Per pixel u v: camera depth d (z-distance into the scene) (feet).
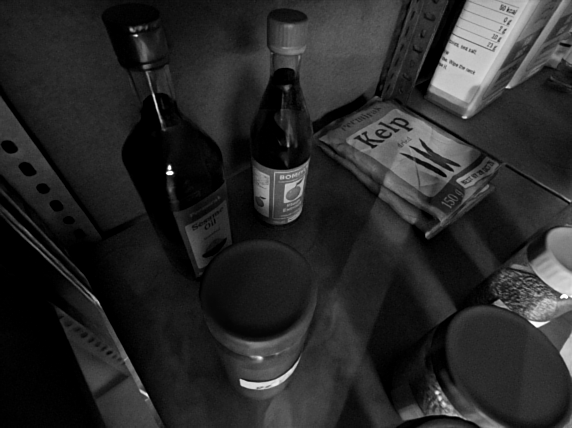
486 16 1.628
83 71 0.915
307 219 1.405
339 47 1.555
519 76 2.197
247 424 0.923
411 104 2.044
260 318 0.534
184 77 1.128
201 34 1.069
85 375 0.814
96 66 0.928
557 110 2.126
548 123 2.020
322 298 1.180
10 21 0.752
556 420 0.633
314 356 1.052
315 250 1.308
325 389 0.993
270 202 1.201
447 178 1.387
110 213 1.300
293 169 1.074
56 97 0.912
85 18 0.840
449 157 1.472
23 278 0.814
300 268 0.598
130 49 0.582
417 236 1.390
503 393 0.657
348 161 1.565
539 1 1.487
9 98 0.844
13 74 0.817
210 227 0.977
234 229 1.344
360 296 1.196
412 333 1.123
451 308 1.192
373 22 1.599
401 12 1.694
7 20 0.747
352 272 1.257
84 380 0.787
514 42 1.631
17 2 0.739
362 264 1.282
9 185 0.909
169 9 0.956
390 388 1.008
